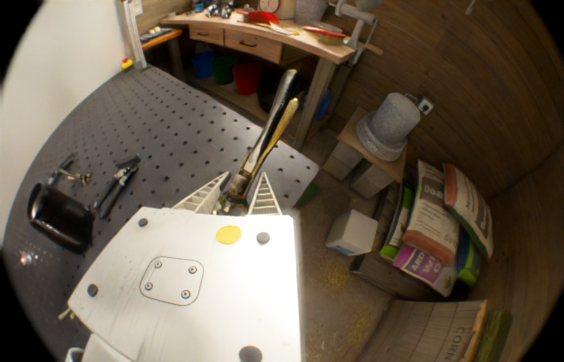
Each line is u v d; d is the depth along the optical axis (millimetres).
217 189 145
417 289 835
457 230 647
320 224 1129
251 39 726
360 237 860
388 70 917
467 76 552
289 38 621
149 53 1027
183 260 52
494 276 432
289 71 143
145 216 71
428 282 705
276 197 385
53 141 271
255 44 742
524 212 373
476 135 725
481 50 362
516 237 382
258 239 65
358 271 898
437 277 677
